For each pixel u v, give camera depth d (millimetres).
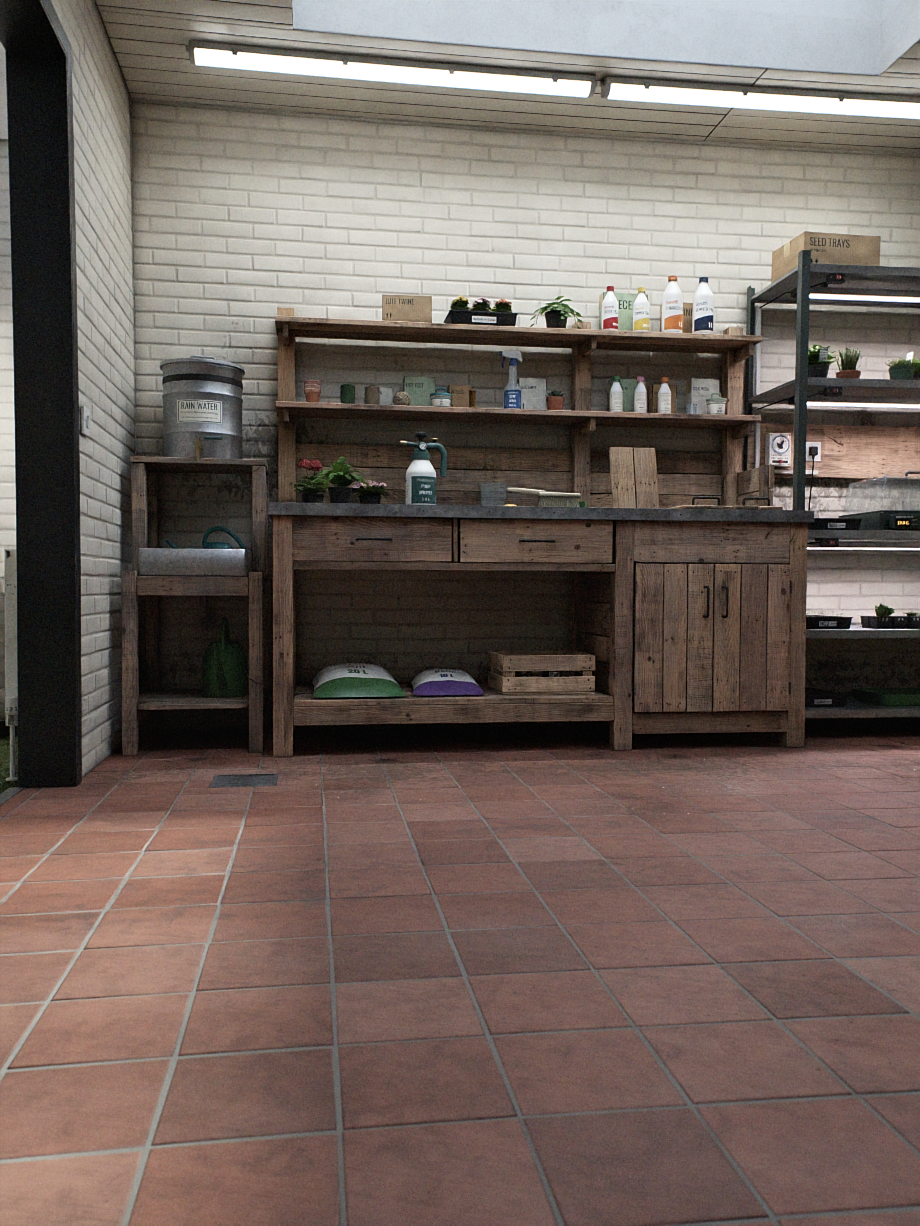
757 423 4404
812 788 3043
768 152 4434
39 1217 979
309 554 3522
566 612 4365
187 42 3629
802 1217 985
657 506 3985
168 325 4085
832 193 4483
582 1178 1038
